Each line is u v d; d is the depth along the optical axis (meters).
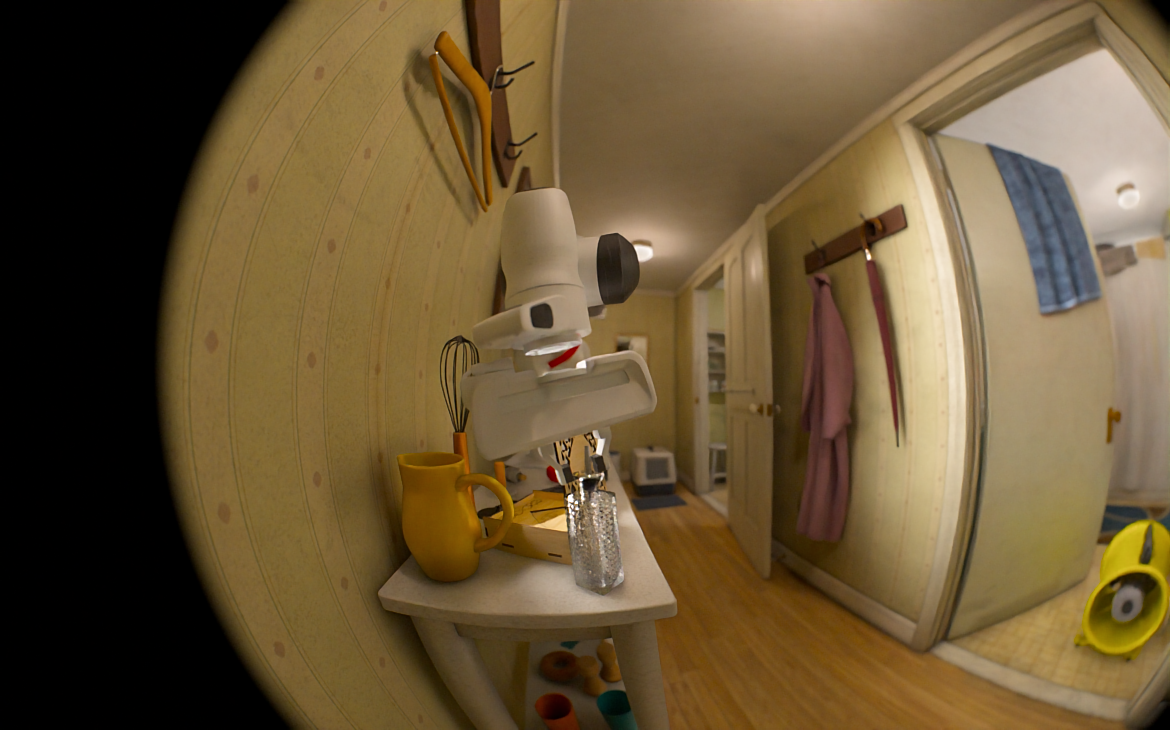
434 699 0.140
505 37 0.317
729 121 1.158
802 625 1.041
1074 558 0.633
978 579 0.731
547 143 1.043
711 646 0.940
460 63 0.205
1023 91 0.574
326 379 0.148
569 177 1.468
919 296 0.961
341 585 0.102
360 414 0.205
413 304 0.329
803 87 0.932
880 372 1.129
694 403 3.054
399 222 0.252
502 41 0.316
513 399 0.262
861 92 0.906
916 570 0.859
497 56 0.312
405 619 0.182
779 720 0.547
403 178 0.231
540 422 0.273
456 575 0.227
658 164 1.455
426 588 0.193
